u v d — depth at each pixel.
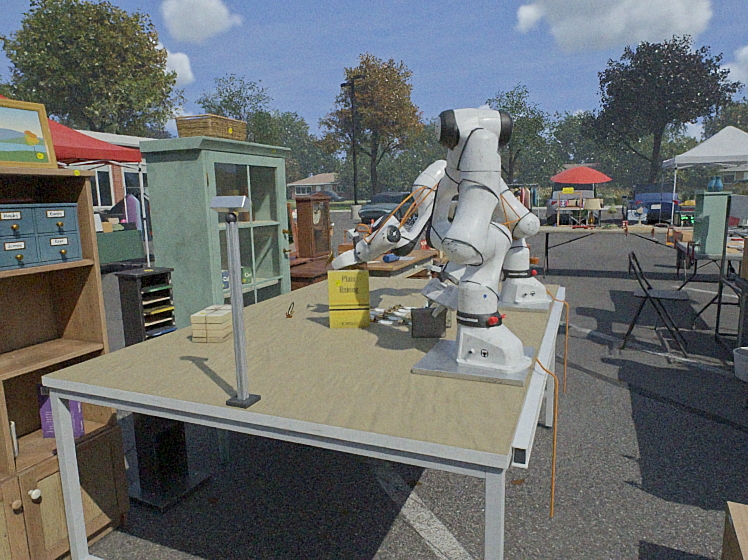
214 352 1.634
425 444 1.014
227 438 2.501
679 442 2.612
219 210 1.159
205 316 1.723
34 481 1.672
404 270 4.201
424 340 1.717
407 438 1.029
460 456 0.989
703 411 2.970
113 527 2.009
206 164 2.274
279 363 1.512
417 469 2.410
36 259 1.685
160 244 2.426
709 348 4.136
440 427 1.074
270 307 2.288
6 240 1.596
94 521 1.886
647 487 2.224
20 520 1.635
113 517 1.962
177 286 2.427
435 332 1.739
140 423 2.171
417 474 2.367
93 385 1.367
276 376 1.402
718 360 3.843
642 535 1.916
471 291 1.395
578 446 2.594
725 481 2.256
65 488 1.502
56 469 1.740
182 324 2.453
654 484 2.245
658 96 36.293
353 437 1.076
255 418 1.170
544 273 7.666
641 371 3.646
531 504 2.121
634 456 2.485
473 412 1.144
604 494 2.179
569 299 6.130
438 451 1.005
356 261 1.995
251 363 1.517
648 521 1.996
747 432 2.703
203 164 2.256
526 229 2.077
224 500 2.196
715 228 4.250
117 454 1.966
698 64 36.345
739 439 2.630
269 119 44.187
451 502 2.147
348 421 1.112
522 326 1.869
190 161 2.277
